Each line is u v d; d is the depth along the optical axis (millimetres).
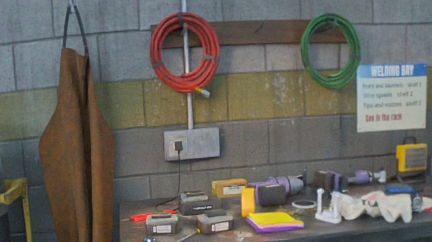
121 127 1799
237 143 1830
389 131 1845
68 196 1804
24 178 1793
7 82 1748
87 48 1667
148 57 1754
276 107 1809
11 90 1754
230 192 1748
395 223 1174
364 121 1827
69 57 1680
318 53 1773
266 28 1729
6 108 1767
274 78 1787
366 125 1831
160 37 1685
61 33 1722
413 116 1832
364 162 1866
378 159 1867
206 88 1784
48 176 1773
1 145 1792
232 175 1853
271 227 1224
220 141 1826
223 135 1822
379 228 1160
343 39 1747
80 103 1751
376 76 1793
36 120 1780
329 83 1704
